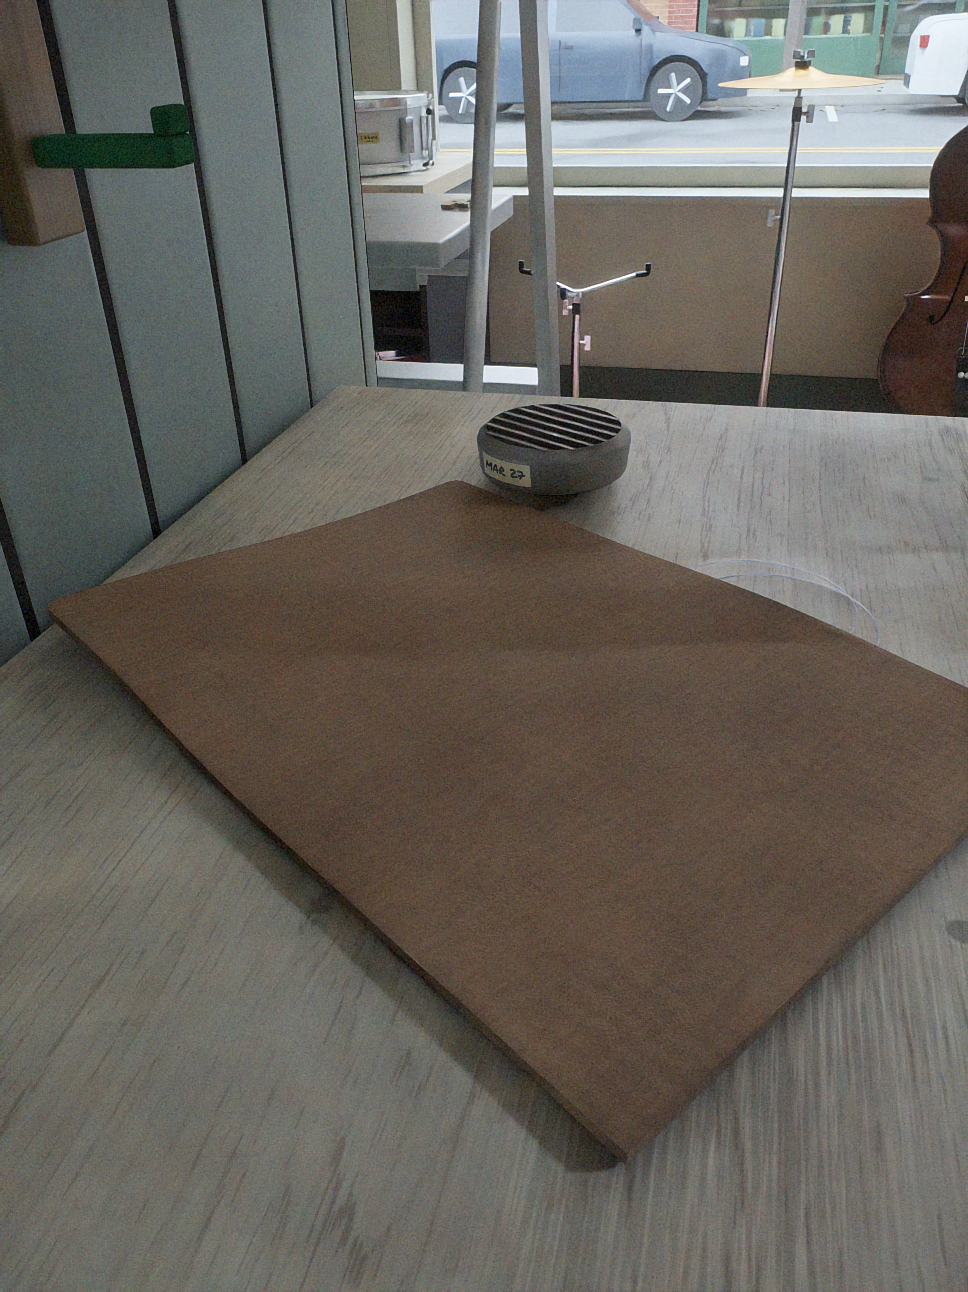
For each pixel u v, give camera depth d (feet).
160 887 0.930
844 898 0.869
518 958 0.825
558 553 1.440
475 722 1.102
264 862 0.954
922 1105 0.724
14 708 1.184
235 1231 0.663
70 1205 0.681
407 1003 0.812
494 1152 0.704
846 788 0.992
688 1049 0.748
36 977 0.846
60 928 0.892
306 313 2.086
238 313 1.815
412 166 8.254
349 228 2.250
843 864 0.904
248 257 1.828
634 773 1.020
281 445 1.893
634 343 10.098
